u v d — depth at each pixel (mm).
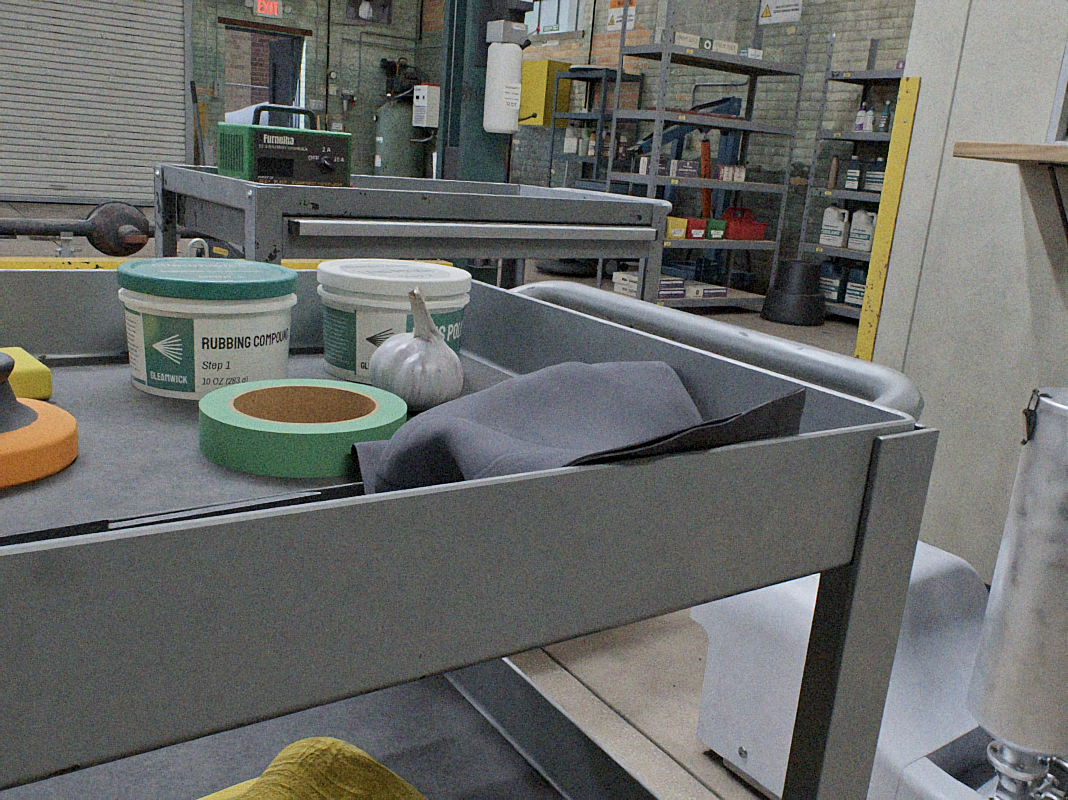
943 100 2138
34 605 224
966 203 2110
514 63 4676
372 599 277
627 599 337
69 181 10216
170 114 10603
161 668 246
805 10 6966
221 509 380
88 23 9941
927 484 418
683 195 8181
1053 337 1973
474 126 4878
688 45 5800
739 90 7559
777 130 6179
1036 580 1155
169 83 10516
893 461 399
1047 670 1162
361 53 11689
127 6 10111
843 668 419
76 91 10036
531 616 313
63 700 234
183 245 7628
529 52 9953
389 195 1543
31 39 9695
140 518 367
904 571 426
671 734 1642
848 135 6196
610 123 8935
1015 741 1196
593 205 1813
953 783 1265
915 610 1477
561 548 313
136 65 10289
